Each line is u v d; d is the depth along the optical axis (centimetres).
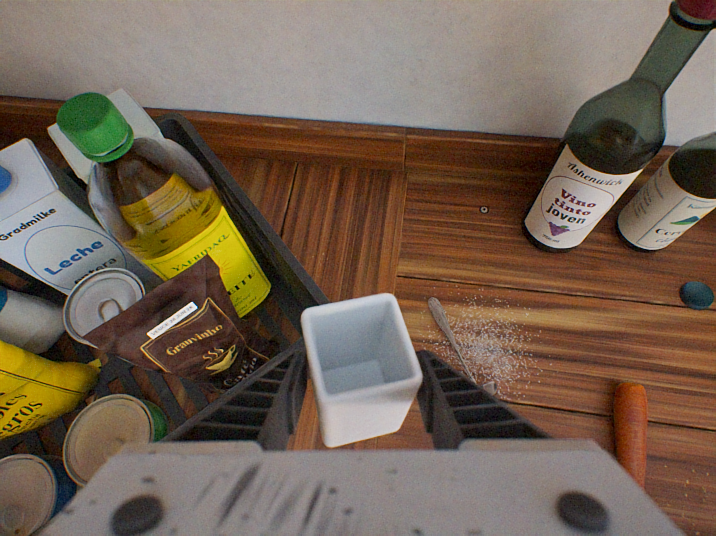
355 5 40.8
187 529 5.9
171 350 32.6
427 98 49.4
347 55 45.7
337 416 14.6
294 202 58.1
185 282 30.8
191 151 51.8
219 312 33.1
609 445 44.9
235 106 54.7
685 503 42.6
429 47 43.6
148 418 45.0
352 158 58.0
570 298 51.1
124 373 49.6
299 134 55.1
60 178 39.3
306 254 55.0
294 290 48.1
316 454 7.5
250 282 45.1
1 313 43.1
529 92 46.9
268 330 50.8
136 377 49.9
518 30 40.8
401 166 58.1
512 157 53.7
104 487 6.7
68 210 38.3
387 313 15.8
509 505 6.3
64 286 44.3
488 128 52.3
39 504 41.7
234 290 43.9
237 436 10.7
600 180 39.9
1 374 37.7
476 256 53.8
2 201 36.1
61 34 48.6
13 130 62.9
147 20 45.4
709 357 47.8
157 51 48.8
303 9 41.8
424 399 13.8
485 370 48.3
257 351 42.2
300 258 54.8
